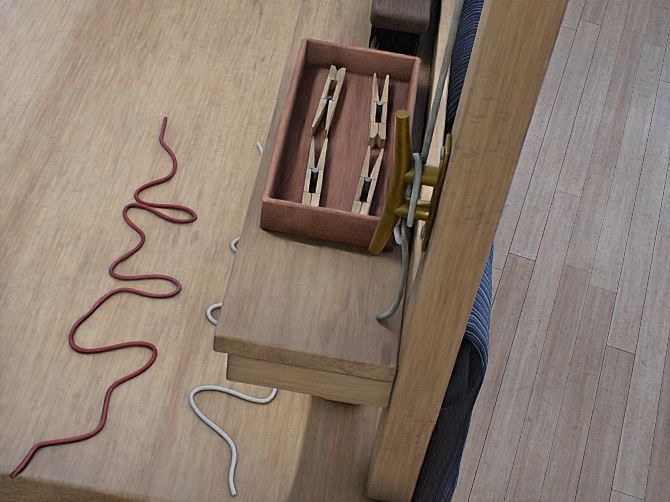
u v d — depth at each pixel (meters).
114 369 0.918
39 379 0.903
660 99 2.696
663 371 2.112
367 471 0.880
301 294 0.775
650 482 1.937
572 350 2.121
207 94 1.172
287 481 0.865
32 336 0.931
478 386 1.142
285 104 0.868
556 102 2.640
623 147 2.555
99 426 0.875
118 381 0.906
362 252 0.809
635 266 2.296
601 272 2.272
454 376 1.069
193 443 0.879
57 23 1.224
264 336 0.746
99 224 1.027
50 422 0.876
